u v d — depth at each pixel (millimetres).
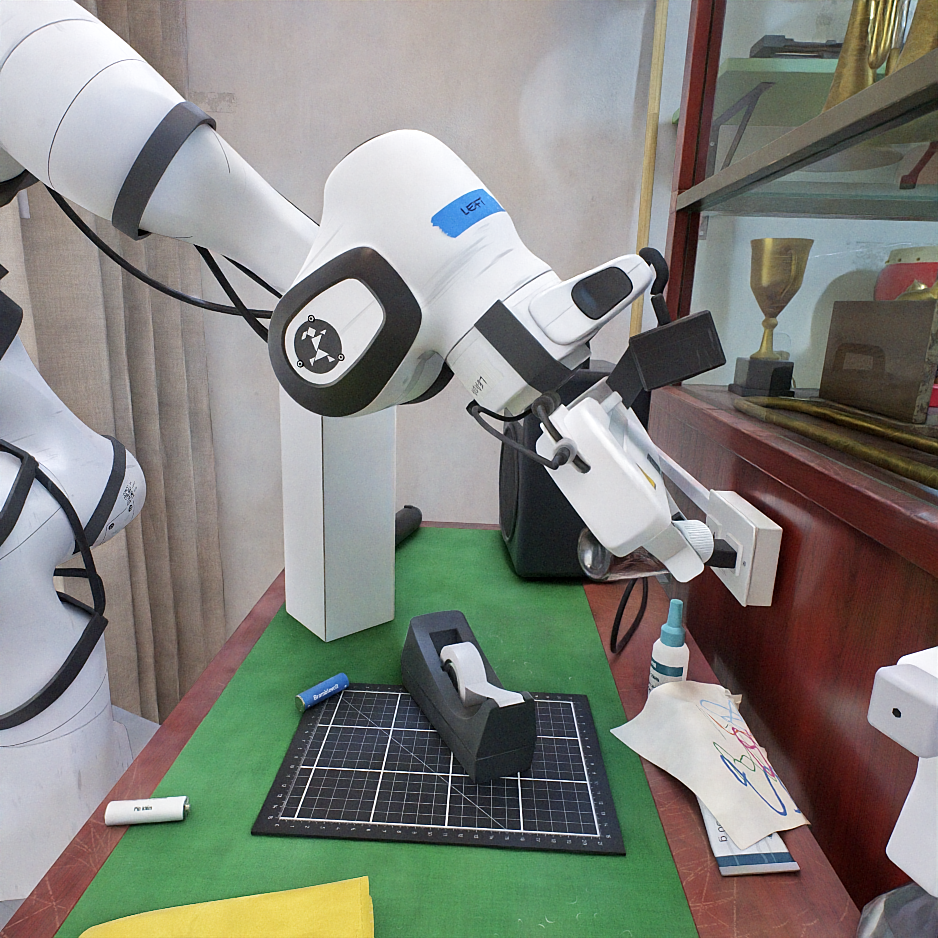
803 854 435
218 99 1459
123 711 865
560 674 634
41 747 588
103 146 427
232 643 669
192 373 1451
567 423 345
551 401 347
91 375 1094
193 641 1494
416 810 456
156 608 1383
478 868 415
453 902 391
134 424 1291
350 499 659
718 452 775
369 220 394
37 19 418
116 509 629
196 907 359
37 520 540
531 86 1431
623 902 395
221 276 575
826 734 516
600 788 483
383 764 499
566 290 381
